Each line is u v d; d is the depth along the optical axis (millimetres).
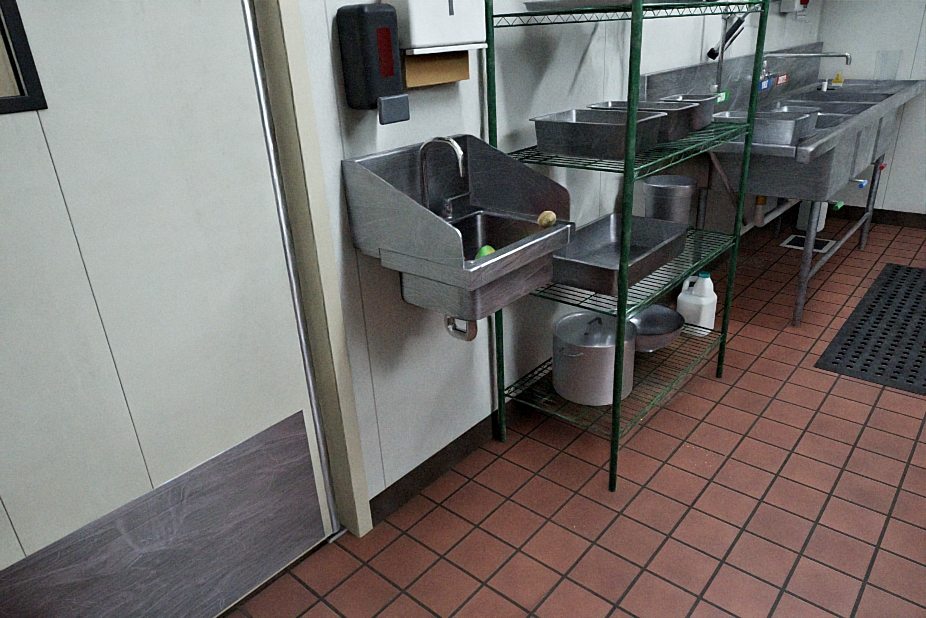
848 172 2917
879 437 2170
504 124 1943
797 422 2274
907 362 2593
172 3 1204
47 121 1096
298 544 1768
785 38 3705
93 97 1140
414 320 1837
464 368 2073
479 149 1760
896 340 2774
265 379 1560
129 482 1356
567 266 1937
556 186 1634
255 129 1390
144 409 1344
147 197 1250
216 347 1439
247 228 1430
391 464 1906
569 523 1876
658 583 1660
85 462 1277
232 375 1487
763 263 3728
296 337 1602
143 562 1423
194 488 1478
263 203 1446
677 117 1889
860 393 2423
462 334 1732
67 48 1093
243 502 1593
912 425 2222
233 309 1450
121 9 1142
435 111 1710
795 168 2715
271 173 1442
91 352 1237
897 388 2437
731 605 1586
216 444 1497
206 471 1492
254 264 1464
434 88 1688
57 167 1123
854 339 2796
